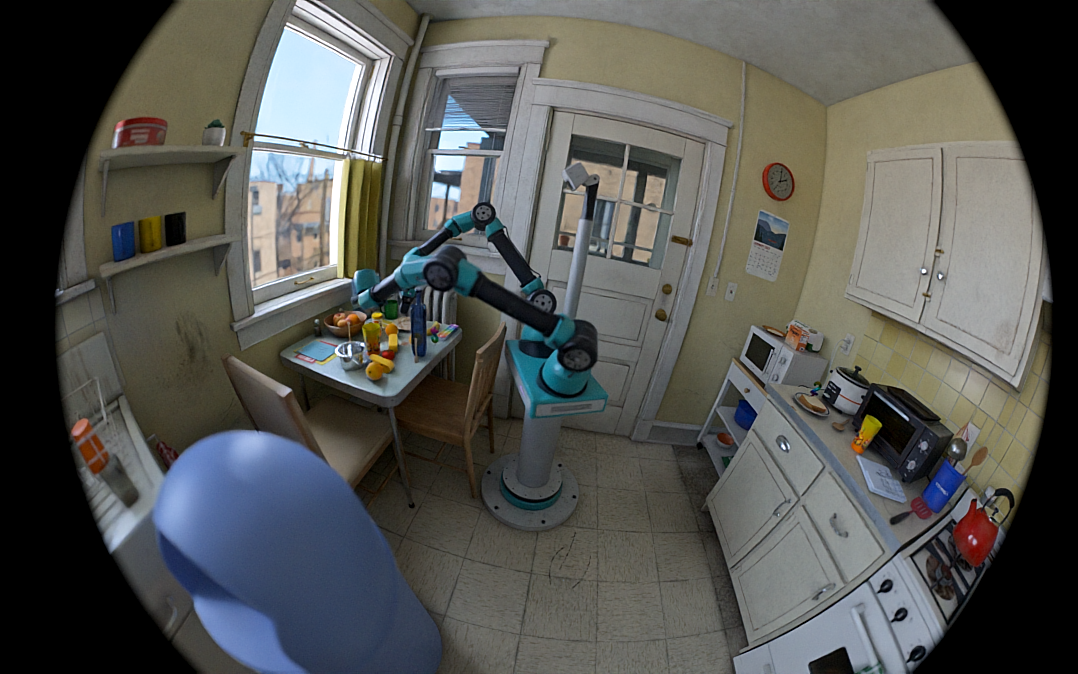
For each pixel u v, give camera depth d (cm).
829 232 125.0
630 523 130.3
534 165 146.3
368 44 86.5
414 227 172.2
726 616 72.5
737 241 149.2
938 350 47.2
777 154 126.6
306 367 89.9
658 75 121.5
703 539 118.4
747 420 154.5
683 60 115.2
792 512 71.5
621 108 130.3
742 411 158.8
